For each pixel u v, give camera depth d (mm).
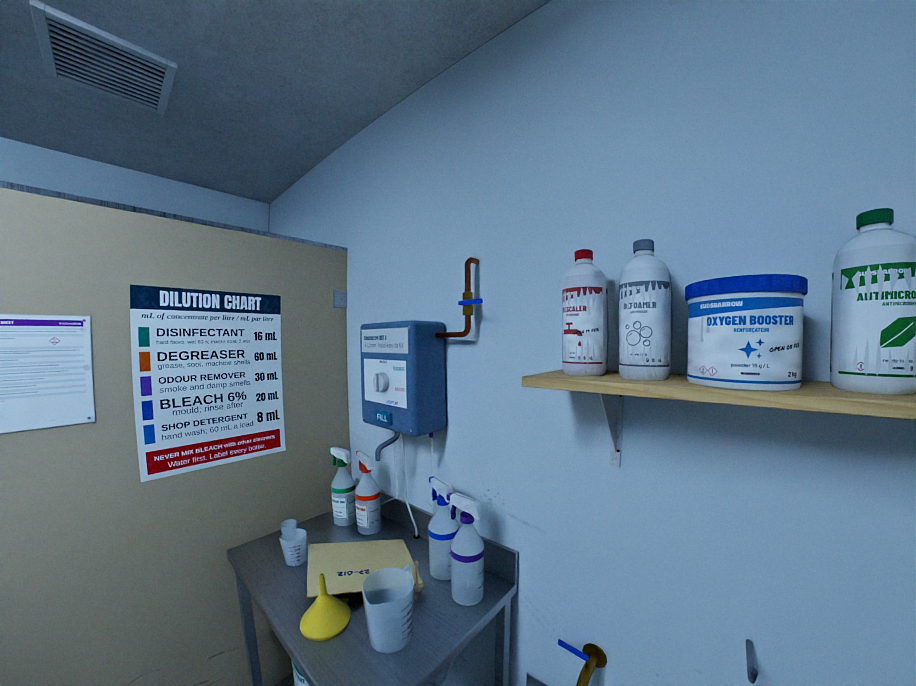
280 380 1118
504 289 842
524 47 766
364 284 1236
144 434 818
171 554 860
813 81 439
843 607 438
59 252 679
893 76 383
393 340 919
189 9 690
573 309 583
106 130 1095
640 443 643
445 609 747
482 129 863
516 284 819
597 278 570
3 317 613
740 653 525
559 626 764
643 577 638
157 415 842
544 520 788
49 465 673
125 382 787
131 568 787
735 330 393
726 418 545
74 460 708
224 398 978
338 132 1247
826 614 451
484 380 893
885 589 408
